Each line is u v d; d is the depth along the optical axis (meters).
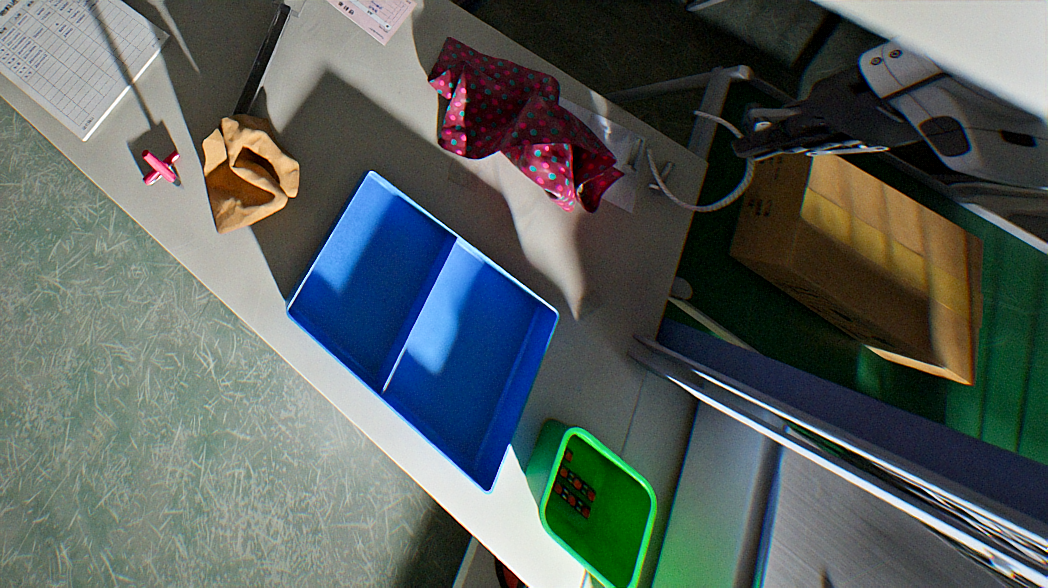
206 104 0.673
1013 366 0.609
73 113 0.652
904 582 0.406
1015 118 0.329
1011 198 1.031
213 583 1.078
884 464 0.343
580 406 0.535
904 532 0.419
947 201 0.694
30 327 1.279
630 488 0.479
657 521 0.495
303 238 0.602
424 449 0.516
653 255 0.602
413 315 0.551
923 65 0.355
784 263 0.585
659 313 0.575
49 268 1.339
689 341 0.531
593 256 0.600
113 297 1.312
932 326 0.555
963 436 0.326
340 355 0.535
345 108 0.675
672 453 0.519
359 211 0.613
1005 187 1.047
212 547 1.104
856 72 0.406
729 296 0.635
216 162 0.623
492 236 0.608
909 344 0.547
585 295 0.582
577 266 0.595
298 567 1.092
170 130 0.656
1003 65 0.086
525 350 0.550
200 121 0.662
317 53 0.709
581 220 0.618
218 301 1.314
